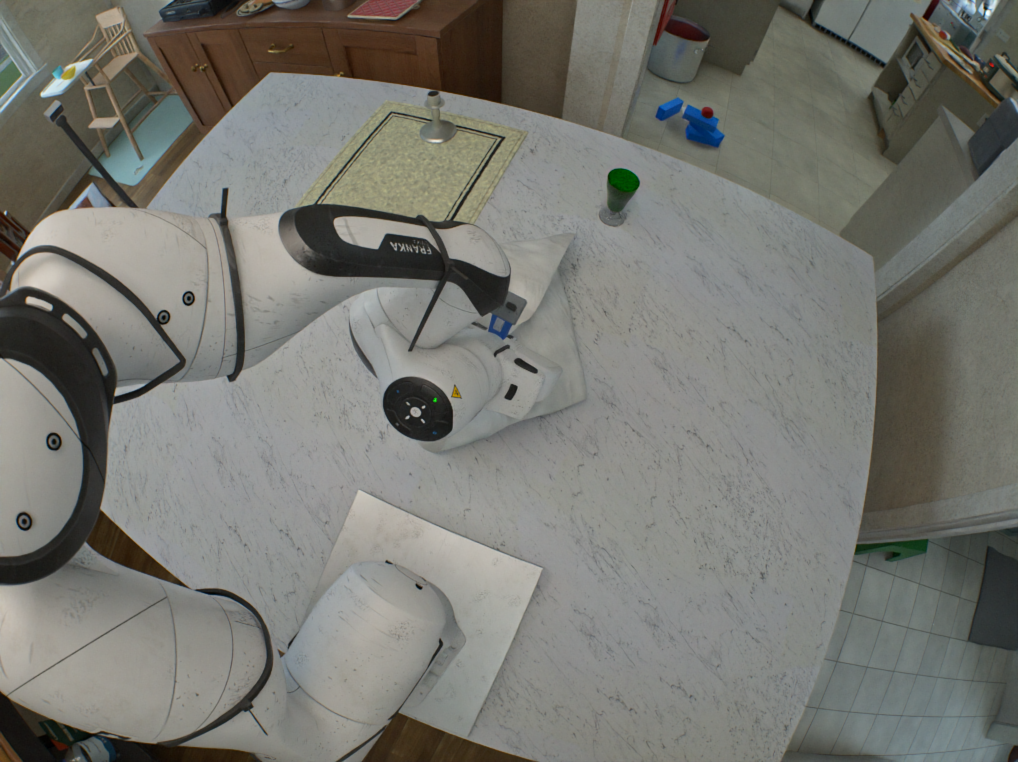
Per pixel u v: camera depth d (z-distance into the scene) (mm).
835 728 1072
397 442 745
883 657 1161
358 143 981
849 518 702
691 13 2045
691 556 687
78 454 110
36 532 87
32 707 85
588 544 695
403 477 726
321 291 275
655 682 611
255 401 762
